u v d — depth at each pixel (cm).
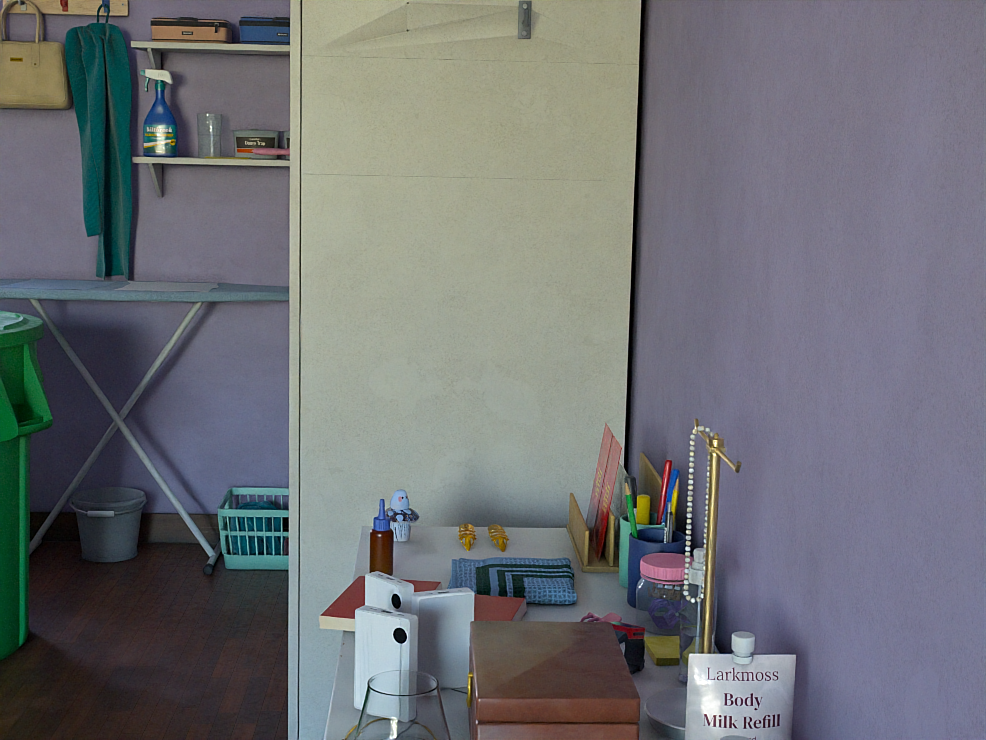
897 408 116.0
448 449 262.2
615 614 179.4
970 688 99.6
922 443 110.1
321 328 258.0
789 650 148.7
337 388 259.7
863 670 123.8
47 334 480.4
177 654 384.7
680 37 219.9
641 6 261.3
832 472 134.2
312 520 263.1
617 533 219.0
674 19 225.6
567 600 191.7
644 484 224.0
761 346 163.4
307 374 259.1
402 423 261.1
